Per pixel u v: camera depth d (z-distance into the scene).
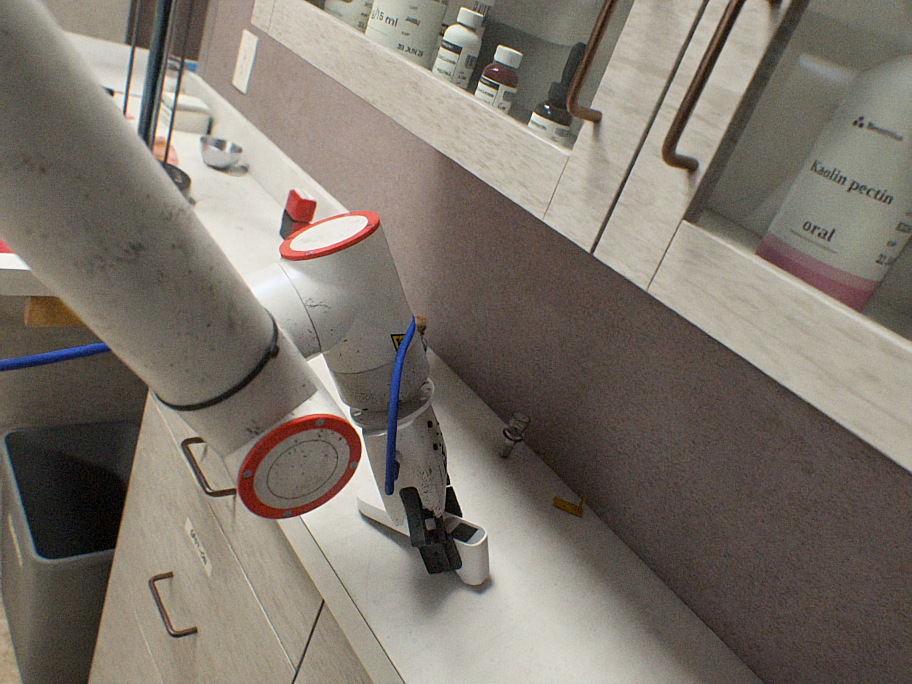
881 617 0.651
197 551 0.944
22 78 0.281
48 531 1.586
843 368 0.382
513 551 0.770
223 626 0.888
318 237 0.566
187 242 0.360
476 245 1.037
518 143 0.554
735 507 0.752
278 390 0.430
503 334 0.999
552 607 0.718
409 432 0.606
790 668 0.712
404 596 0.664
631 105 0.478
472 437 0.936
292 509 0.474
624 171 0.482
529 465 0.925
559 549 0.800
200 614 0.940
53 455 1.507
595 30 0.456
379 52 0.686
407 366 0.594
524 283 0.969
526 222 0.965
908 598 0.634
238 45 1.595
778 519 0.719
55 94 0.293
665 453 0.813
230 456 0.447
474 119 0.590
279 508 0.467
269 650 0.800
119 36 3.944
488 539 0.773
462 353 1.062
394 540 0.723
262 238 1.254
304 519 0.705
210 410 0.412
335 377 0.600
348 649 0.682
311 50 0.777
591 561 0.801
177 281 0.358
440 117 0.621
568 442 0.916
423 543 0.617
